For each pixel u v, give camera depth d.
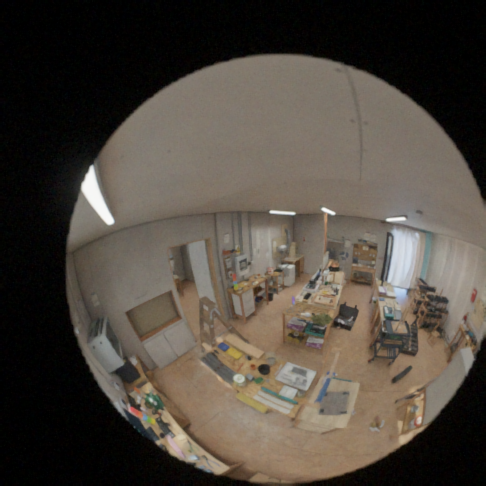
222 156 0.383
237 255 3.302
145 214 0.910
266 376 1.217
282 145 0.351
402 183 0.447
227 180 0.706
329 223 5.193
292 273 5.030
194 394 1.274
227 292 3.162
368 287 4.725
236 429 0.856
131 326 1.188
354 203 1.568
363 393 1.274
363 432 0.569
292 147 0.365
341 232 5.066
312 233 5.664
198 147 0.268
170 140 0.165
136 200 0.456
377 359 1.847
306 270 6.292
